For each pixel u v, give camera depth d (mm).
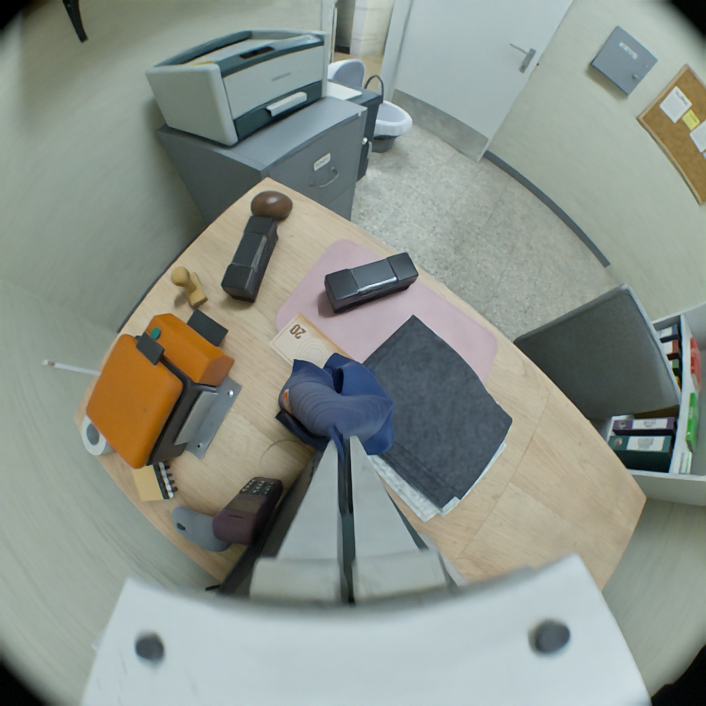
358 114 593
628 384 417
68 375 440
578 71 529
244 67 323
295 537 56
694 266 717
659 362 309
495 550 332
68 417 347
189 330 315
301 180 658
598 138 814
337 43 1942
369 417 164
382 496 68
